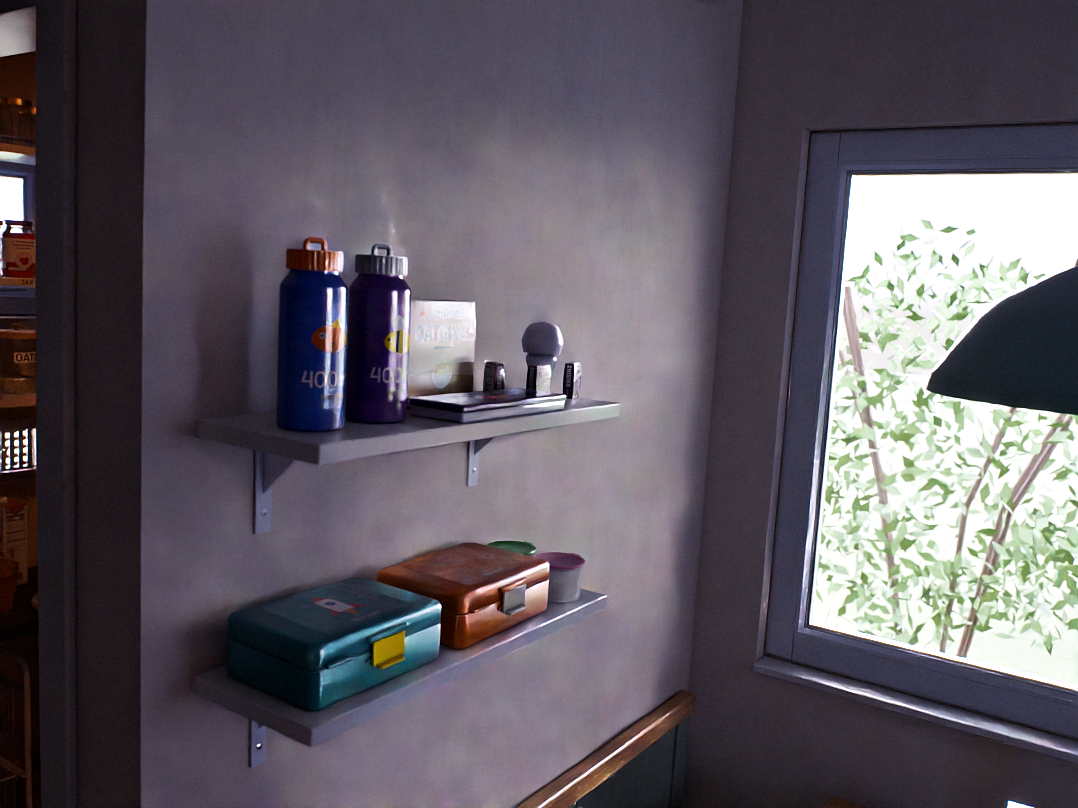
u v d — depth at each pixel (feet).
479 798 4.974
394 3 3.821
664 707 6.594
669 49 5.699
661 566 6.429
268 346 3.507
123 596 3.248
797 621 6.696
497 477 4.774
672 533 6.509
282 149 3.454
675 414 6.333
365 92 3.751
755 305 6.553
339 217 3.717
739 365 6.648
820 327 6.458
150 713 3.270
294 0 3.418
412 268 4.090
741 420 6.667
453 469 4.480
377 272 3.341
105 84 3.109
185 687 3.378
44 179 3.271
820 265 6.429
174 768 3.378
